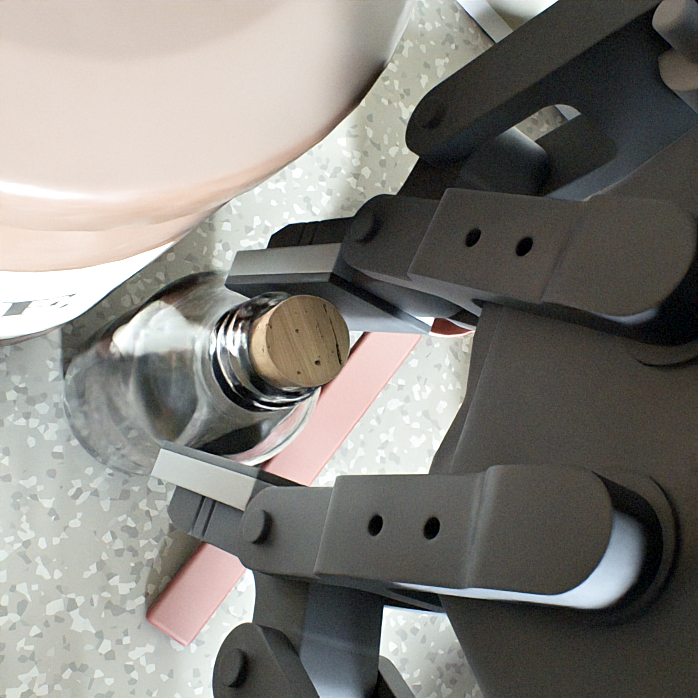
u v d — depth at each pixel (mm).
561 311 97
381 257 134
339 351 154
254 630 124
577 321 99
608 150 135
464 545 94
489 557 88
